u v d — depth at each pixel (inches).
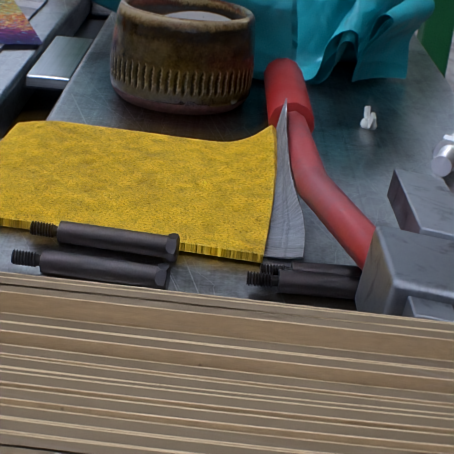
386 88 28.61
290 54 26.58
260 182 20.01
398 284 13.53
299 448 6.44
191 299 7.93
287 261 17.62
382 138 24.37
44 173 19.65
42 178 19.41
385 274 14.05
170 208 18.67
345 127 24.84
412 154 23.53
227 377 7.41
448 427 6.73
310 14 28.31
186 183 19.86
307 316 7.85
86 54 28.84
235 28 23.75
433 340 7.72
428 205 16.48
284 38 26.31
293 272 16.35
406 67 29.33
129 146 21.46
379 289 14.24
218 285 16.56
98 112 24.03
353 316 7.92
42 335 7.52
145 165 20.54
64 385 6.77
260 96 26.51
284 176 19.86
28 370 7.19
